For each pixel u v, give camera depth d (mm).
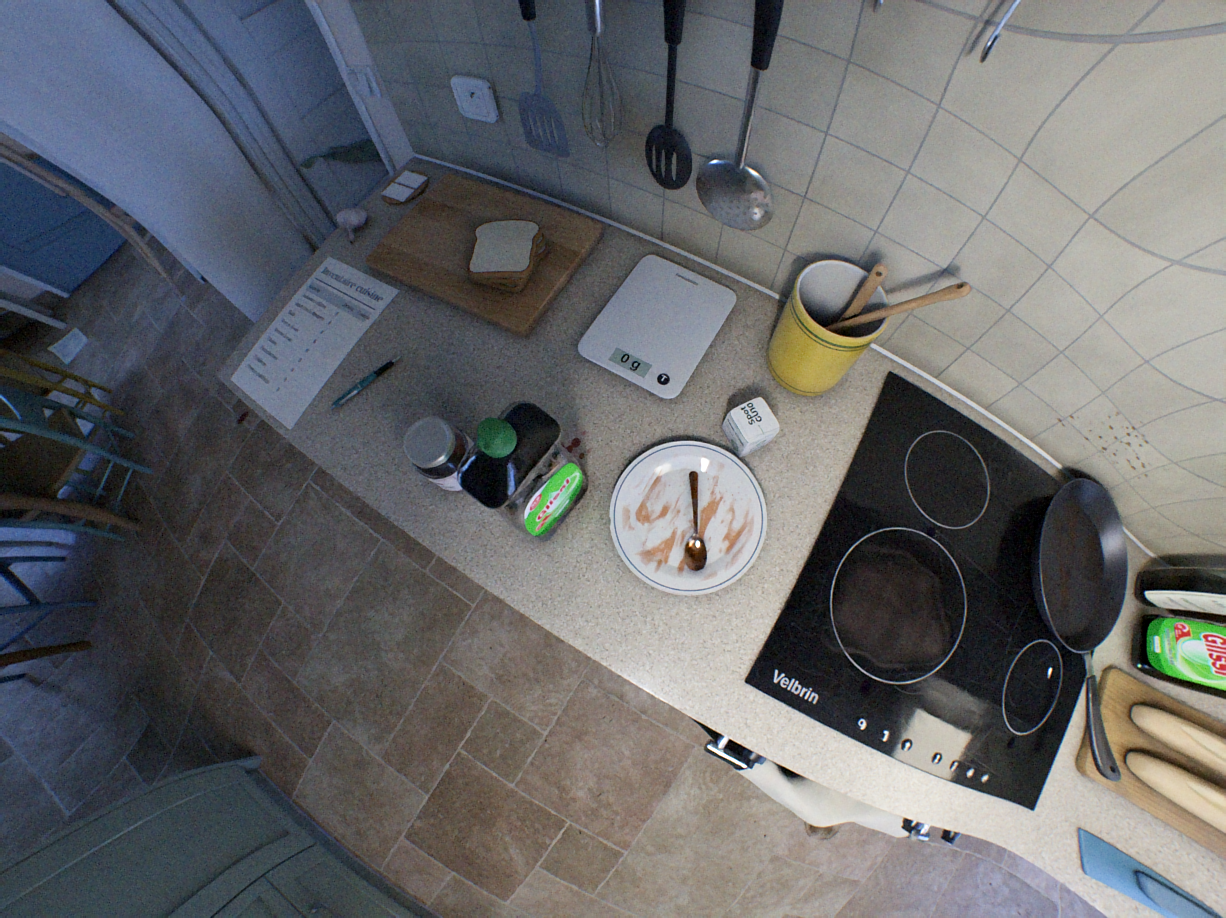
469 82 604
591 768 1301
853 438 646
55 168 1905
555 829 1240
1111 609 500
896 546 590
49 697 1311
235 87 973
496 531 618
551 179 752
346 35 578
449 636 1433
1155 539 527
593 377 685
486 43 526
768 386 674
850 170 465
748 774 661
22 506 1043
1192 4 204
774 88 423
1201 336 302
